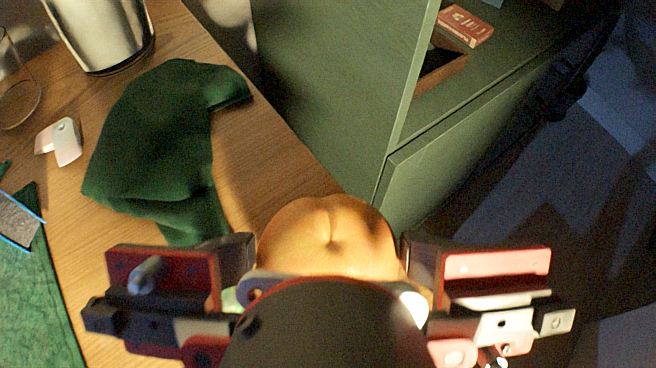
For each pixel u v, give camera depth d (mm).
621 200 1236
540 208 1205
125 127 250
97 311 101
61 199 252
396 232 884
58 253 228
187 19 374
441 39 512
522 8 637
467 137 613
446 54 522
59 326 197
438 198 922
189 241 239
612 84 1301
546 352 940
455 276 114
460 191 1073
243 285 95
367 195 558
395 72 333
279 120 299
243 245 167
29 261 217
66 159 262
